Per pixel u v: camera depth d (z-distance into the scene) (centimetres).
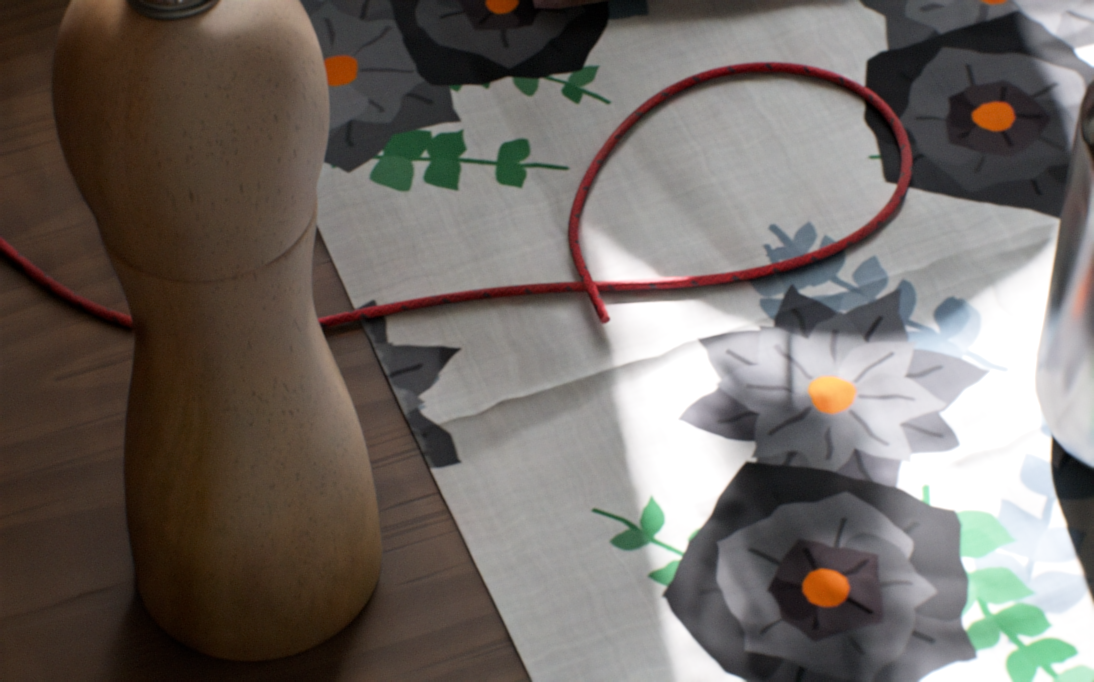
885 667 64.6
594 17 79.4
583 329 71.6
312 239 58.1
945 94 77.2
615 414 69.8
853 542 67.0
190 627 64.6
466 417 69.8
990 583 66.2
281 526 62.0
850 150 75.8
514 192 74.9
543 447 69.1
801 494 68.0
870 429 69.3
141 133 53.2
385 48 78.7
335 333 71.8
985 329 71.4
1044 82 77.4
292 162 54.8
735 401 70.0
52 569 66.9
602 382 70.5
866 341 71.2
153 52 52.7
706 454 68.9
